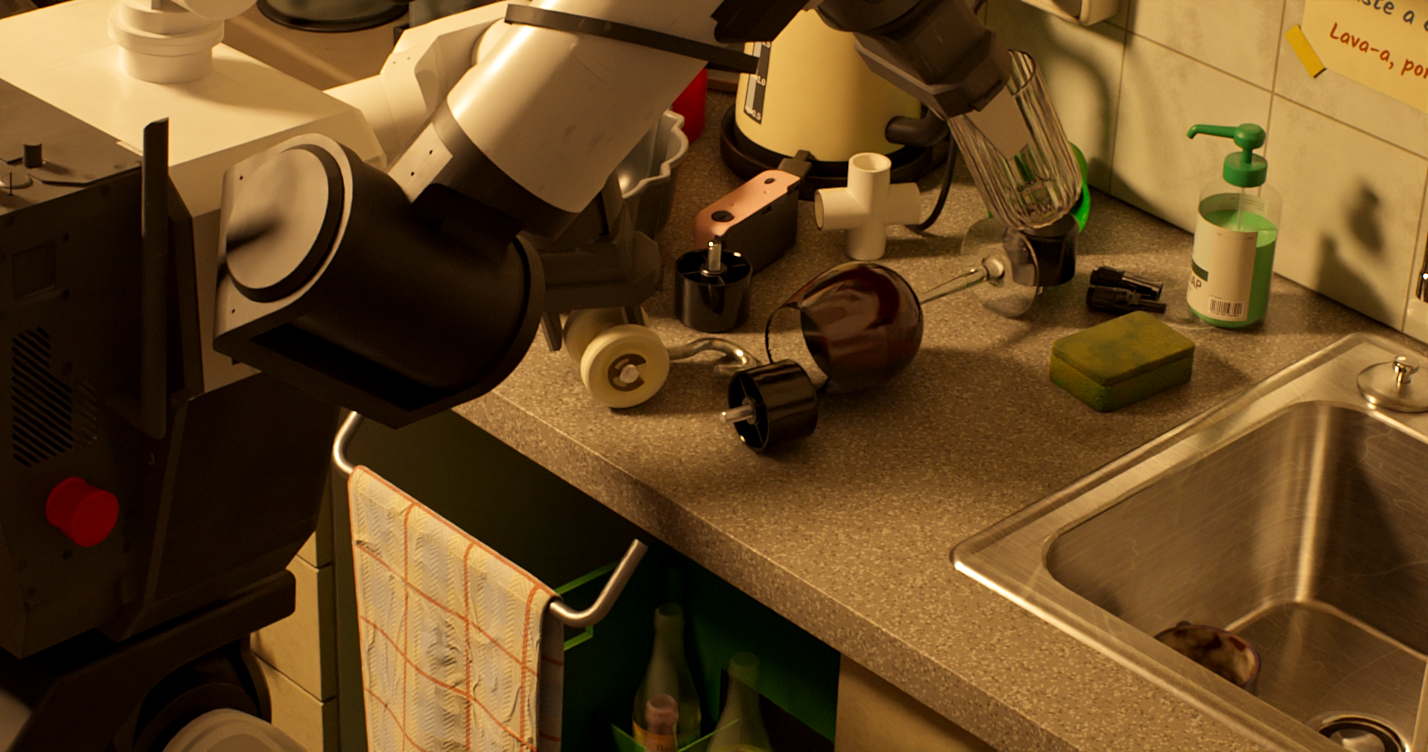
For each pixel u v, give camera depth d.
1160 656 2.178
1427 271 2.173
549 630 2.412
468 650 2.475
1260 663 2.312
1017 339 2.535
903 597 2.232
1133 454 2.390
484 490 2.918
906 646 2.188
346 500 2.798
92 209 1.686
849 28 1.959
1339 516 2.502
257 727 1.974
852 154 2.709
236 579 1.892
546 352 2.495
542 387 2.451
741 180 2.746
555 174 1.636
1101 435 2.418
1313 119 2.551
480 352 1.692
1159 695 2.145
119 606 1.839
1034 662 2.172
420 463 2.845
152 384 1.711
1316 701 2.432
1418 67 2.456
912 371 2.488
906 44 1.959
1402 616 2.488
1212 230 2.514
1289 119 2.569
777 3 1.611
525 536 2.983
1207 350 2.529
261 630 2.917
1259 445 2.446
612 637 2.925
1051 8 2.663
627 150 1.652
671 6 1.602
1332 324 2.570
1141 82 2.671
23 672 1.863
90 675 1.866
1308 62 2.532
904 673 2.199
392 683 2.572
